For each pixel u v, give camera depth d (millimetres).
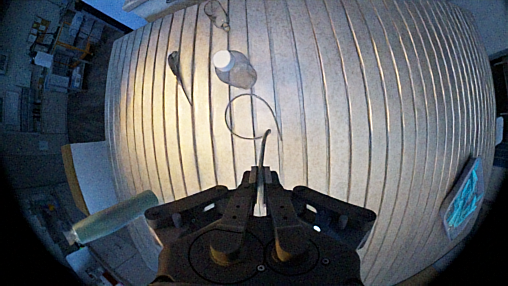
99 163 851
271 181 99
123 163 376
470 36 182
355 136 266
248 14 378
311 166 274
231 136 320
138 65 420
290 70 319
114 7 920
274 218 52
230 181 300
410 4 275
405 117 242
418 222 149
